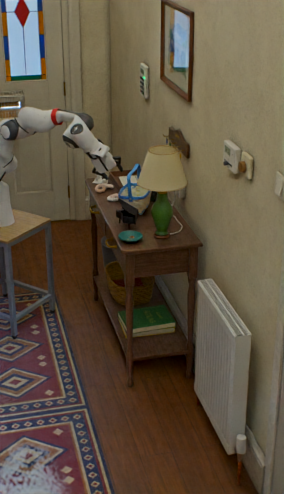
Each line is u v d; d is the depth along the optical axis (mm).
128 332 3804
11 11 5236
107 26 5410
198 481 3313
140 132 4812
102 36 5430
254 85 2894
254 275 3096
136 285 4535
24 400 3836
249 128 2988
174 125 4031
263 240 2962
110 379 4008
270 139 2796
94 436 3581
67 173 5793
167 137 4056
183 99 3823
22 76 5434
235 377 3108
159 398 3857
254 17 2827
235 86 3092
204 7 3368
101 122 5689
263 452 3200
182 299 4226
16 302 4753
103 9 5355
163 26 4013
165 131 4221
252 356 3215
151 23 4282
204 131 3544
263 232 2954
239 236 3224
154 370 4083
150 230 3794
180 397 3864
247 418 3358
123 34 5005
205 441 3554
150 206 4084
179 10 3722
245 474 3352
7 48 5330
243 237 3177
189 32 3547
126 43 4946
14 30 5292
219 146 3359
